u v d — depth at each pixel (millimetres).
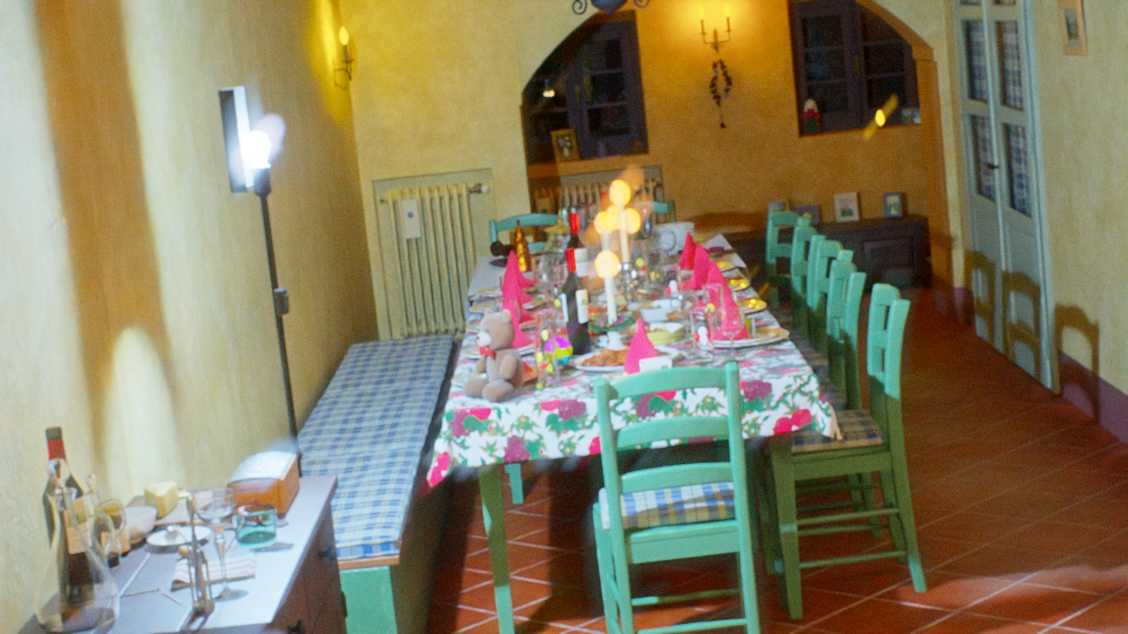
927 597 6027
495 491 5878
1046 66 8254
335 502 5802
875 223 11874
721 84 12123
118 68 4939
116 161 4810
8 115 3912
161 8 5567
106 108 4763
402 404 7179
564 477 8061
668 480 5270
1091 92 7599
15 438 3729
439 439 5563
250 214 6732
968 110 9775
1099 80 7469
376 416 7002
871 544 6650
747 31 12078
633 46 12336
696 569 6579
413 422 6854
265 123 7291
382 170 10391
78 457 4168
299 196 8000
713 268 6706
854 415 6269
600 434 5250
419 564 6254
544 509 7581
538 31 10291
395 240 10381
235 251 6358
